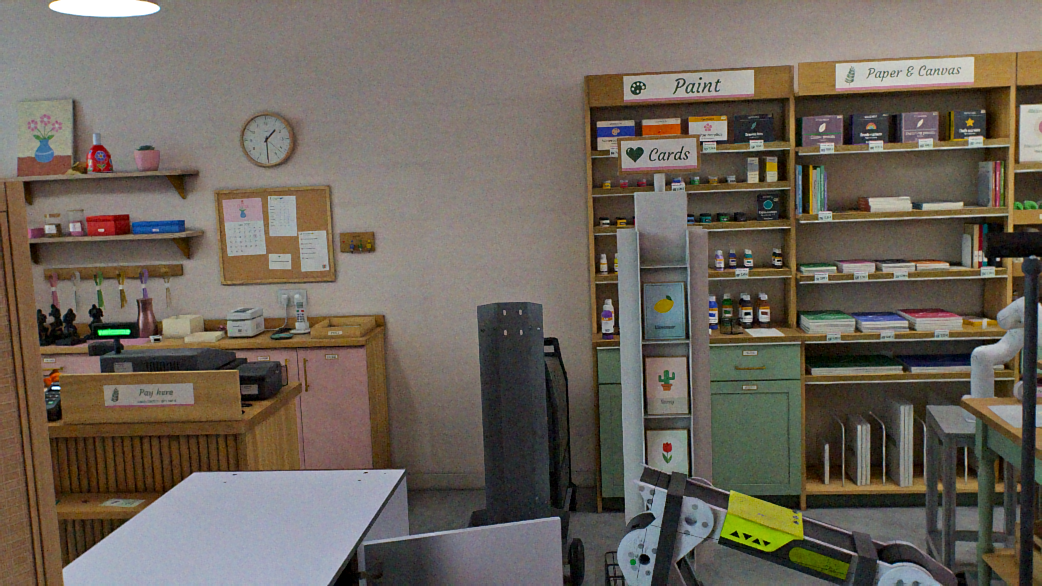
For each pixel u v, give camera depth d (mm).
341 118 5087
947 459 3622
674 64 4919
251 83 5103
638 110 4953
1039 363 2979
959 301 4940
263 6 5049
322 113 5092
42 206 5276
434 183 5089
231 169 5167
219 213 5189
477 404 5215
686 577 1007
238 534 2263
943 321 4586
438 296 5160
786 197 4863
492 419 4094
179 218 5222
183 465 3226
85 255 5290
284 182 5153
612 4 4907
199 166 5179
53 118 5175
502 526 2248
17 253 1670
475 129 5038
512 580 2267
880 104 4854
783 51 4868
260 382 3435
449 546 2222
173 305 5284
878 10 4809
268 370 3460
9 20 5166
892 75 4542
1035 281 1377
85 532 3285
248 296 5244
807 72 4571
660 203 2589
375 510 2388
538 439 4092
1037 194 4846
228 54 5094
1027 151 4602
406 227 5129
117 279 5220
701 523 959
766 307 4850
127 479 3248
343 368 4837
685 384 2617
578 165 5018
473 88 5014
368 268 5172
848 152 4604
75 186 5247
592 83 4755
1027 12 4754
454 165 5070
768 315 4859
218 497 2537
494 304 4066
